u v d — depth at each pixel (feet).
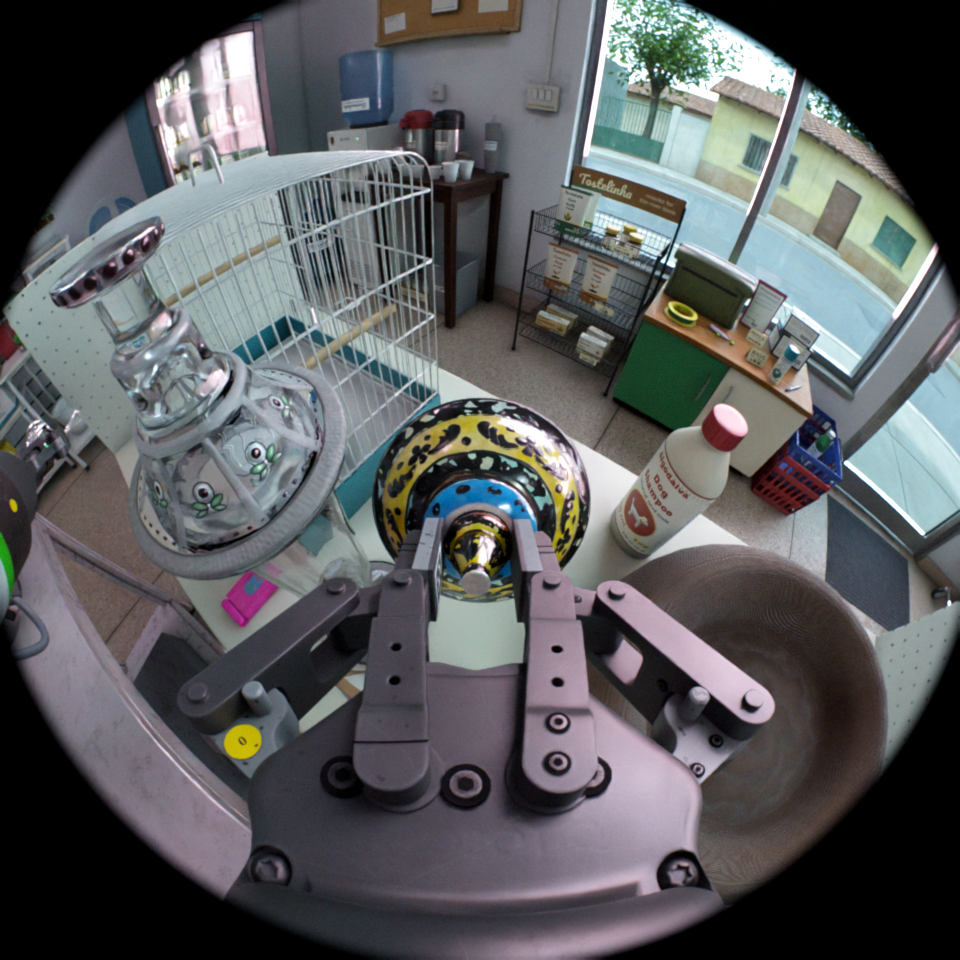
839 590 3.483
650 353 4.058
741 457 4.128
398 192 4.396
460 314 6.113
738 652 0.917
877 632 3.046
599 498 1.405
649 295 4.447
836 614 0.794
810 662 0.849
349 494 1.211
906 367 2.593
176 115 2.860
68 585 1.126
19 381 2.902
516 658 1.057
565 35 2.410
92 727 0.696
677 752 0.174
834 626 0.791
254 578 1.094
